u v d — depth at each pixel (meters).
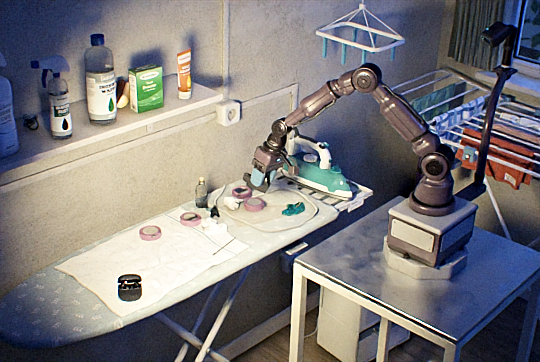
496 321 3.682
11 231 2.389
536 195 3.638
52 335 2.062
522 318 3.709
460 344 2.094
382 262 2.376
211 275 2.322
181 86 2.417
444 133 3.306
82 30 2.328
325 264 2.357
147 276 2.302
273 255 3.375
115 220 2.671
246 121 2.969
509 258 2.419
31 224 2.432
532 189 3.643
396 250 2.340
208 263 2.366
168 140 2.720
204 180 2.915
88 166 2.513
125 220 2.703
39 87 2.290
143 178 2.697
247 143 3.015
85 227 2.588
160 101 2.364
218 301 3.214
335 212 2.668
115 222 2.674
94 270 2.320
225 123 2.826
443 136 3.309
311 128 3.266
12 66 2.207
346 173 3.559
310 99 2.301
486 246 2.474
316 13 3.045
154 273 2.317
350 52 3.280
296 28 2.993
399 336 3.443
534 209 3.668
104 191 2.594
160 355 3.071
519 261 2.406
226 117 2.819
